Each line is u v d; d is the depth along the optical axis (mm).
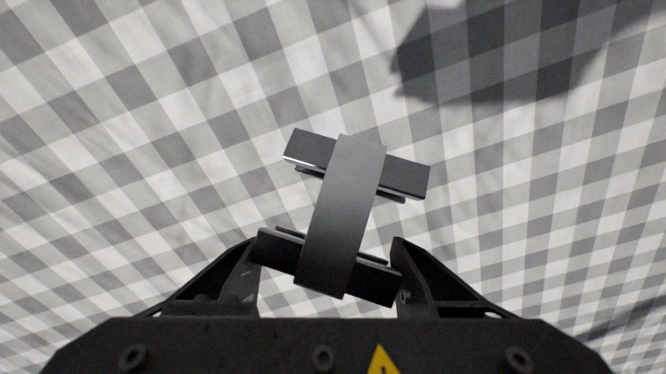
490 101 211
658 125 230
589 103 217
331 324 56
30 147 209
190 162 223
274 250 108
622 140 235
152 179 229
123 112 200
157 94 195
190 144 215
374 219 264
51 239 254
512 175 247
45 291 287
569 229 285
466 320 56
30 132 204
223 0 170
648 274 330
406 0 175
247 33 179
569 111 219
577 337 393
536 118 221
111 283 287
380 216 262
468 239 284
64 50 178
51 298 293
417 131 221
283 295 312
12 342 327
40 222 244
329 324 56
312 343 53
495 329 55
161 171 226
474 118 218
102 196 234
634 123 228
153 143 213
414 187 106
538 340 53
